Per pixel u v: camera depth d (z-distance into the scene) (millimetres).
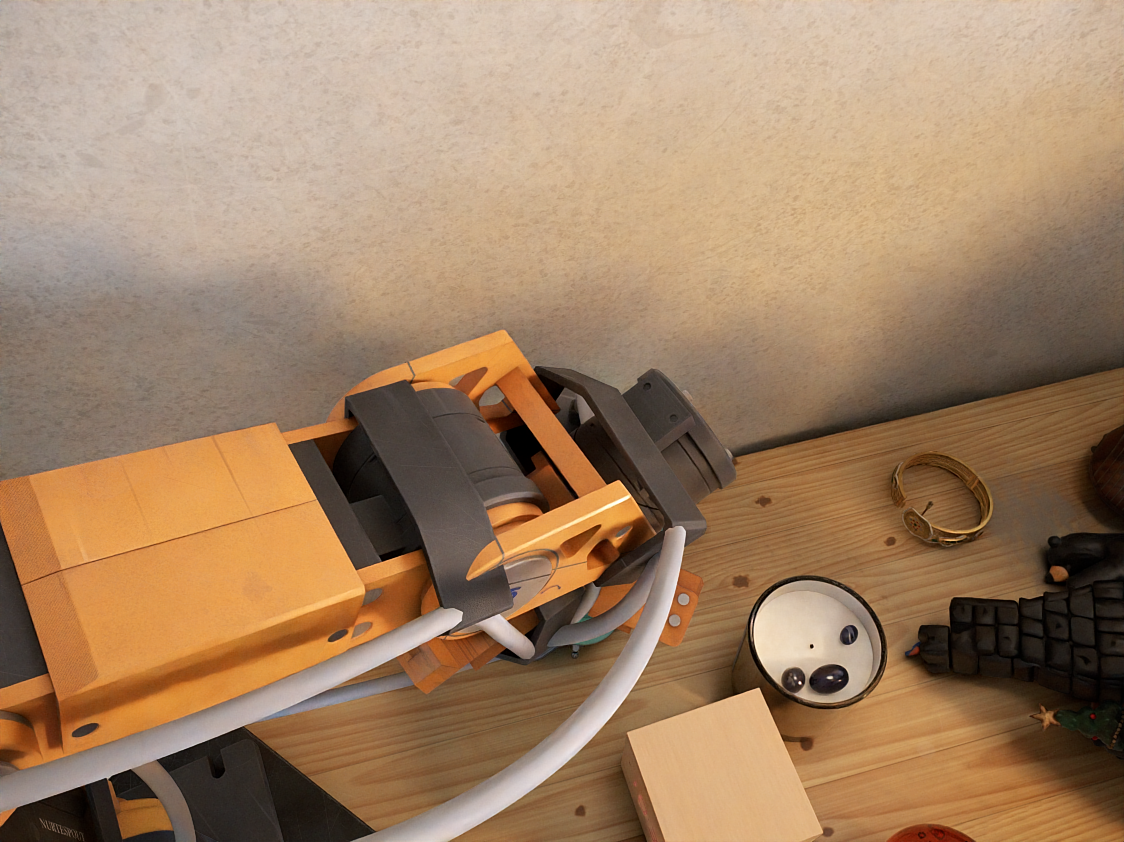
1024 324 689
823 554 671
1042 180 550
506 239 478
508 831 571
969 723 603
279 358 510
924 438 724
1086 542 639
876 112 469
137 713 229
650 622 248
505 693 618
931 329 661
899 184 520
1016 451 717
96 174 385
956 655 598
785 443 752
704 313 575
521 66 394
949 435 726
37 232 402
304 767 594
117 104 362
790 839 490
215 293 458
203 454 262
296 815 544
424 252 471
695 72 420
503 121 415
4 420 495
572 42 391
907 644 633
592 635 334
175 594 230
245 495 257
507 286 508
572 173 452
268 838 529
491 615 269
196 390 514
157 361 487
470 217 459
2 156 368
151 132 376
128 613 223
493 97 403
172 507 247
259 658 243
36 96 351
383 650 242
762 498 697
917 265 590
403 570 261
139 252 425
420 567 265
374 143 408
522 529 272
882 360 680
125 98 361
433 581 262
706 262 534
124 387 497
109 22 335
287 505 260
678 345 597
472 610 264
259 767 550
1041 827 568
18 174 376
